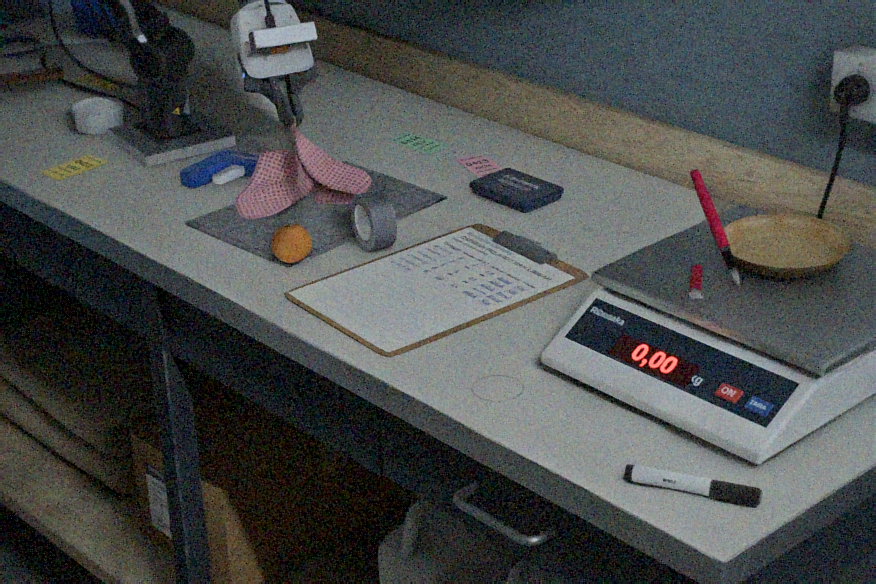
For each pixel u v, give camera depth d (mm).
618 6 2361
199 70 2875
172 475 2401
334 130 2600
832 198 2168
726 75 2255
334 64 2873
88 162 2505
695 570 1591
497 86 2578
